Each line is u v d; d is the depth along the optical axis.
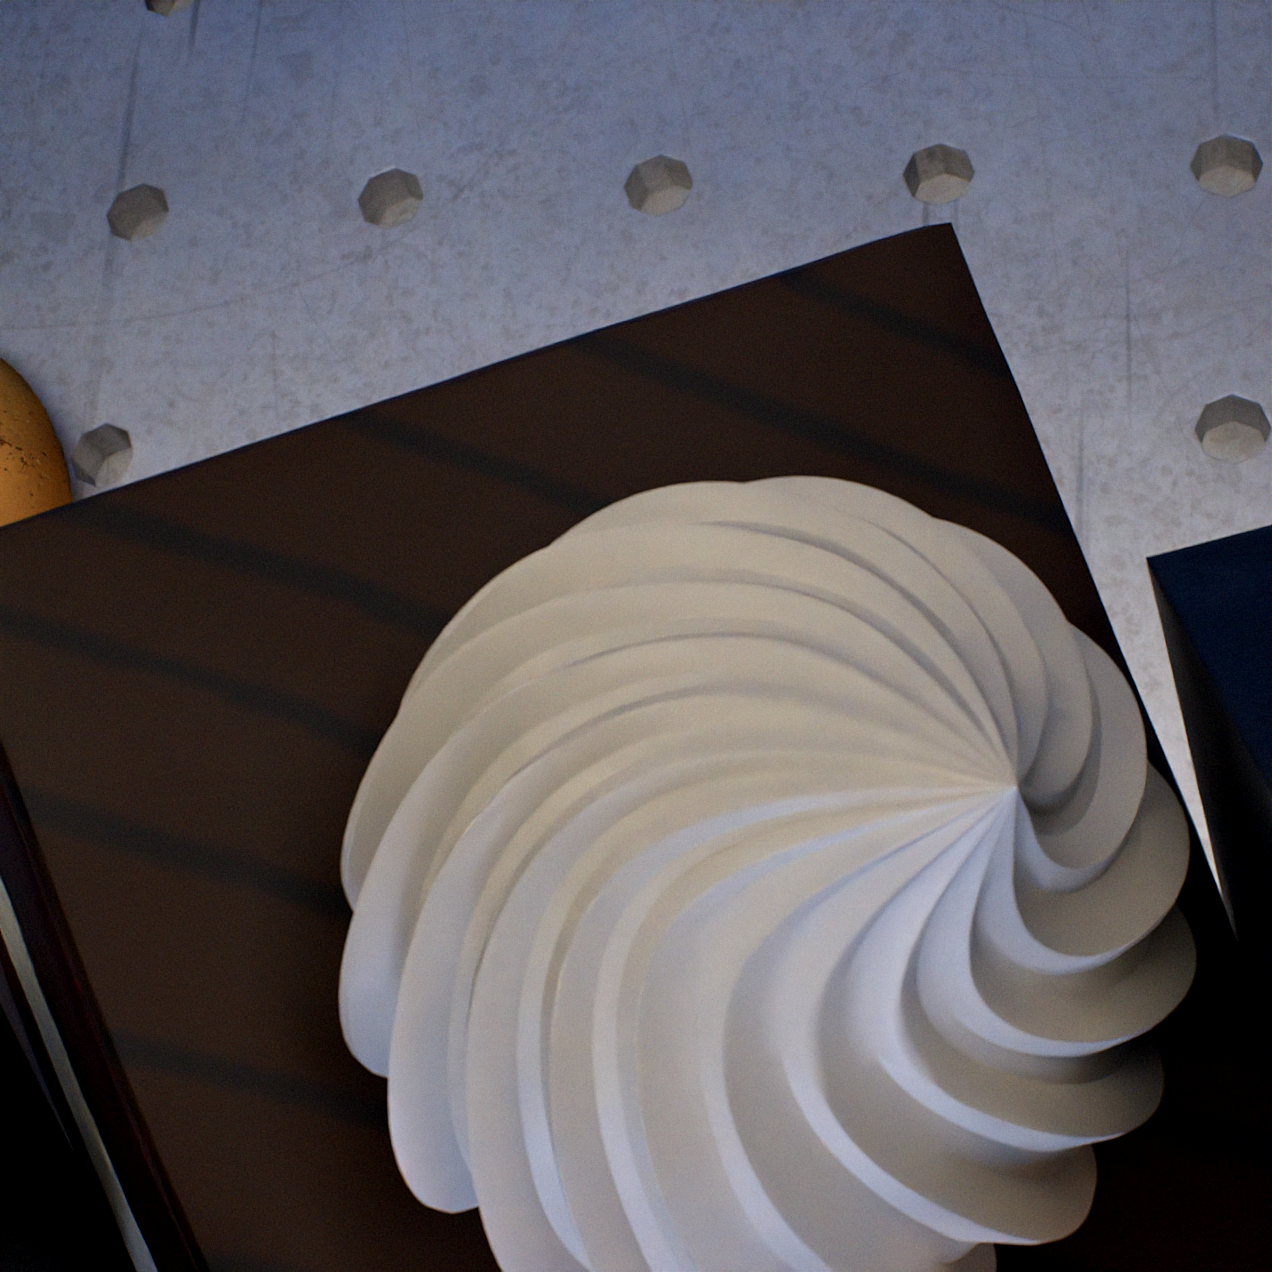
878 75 0.474
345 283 0.483
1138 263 0.451
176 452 0.479
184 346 0.486
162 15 0.512
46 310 0.496
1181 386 0.443
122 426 0.484
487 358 0.472
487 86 0.491
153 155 0.502
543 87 0.488
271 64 0.503
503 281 0.476
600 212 0.477
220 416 0.480
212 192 0.496
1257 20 0.462
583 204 0.478
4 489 0.458
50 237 0.501
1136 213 0.454
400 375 0.475
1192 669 0.114
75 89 0.511
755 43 0.481
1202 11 0.464
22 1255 0.121
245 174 0.496
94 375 0.489
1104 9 0.469
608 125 0.482
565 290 0.473
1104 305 0.450
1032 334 0.451
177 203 0.497
